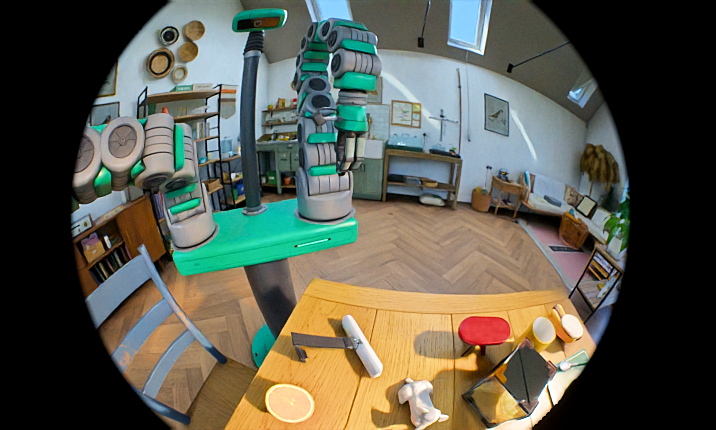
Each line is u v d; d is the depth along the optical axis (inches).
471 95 98.51
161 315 11.21
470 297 16.98
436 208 116.57
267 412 6.71
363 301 17.80
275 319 26.91
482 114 101.73
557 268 51.68
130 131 4.45
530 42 42.76
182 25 30.72
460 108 103.50
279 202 27.49
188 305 41.65
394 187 138.05
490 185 119.58
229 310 45.15
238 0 50.04
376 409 7.84
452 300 17.04
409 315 15.98
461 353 11.20
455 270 64.45
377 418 7.11
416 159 127.45
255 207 23.83
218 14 45.80
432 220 101.57
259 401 7.41
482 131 106.77
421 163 127.66
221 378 14.61
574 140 72.64
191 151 11.21
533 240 77.53
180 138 9.28
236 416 5.53
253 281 23.70
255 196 23.50
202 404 9.33
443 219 102.82
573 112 61.77
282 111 133.21
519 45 50.59
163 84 41.73
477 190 115.44
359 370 11.10
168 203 13.11
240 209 25.13
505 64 71.88
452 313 15.52
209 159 81.84
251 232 19.75
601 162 41.74
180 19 27.13
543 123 83.50
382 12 69.63
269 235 19.52
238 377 15.84
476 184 122.57
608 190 41.02
